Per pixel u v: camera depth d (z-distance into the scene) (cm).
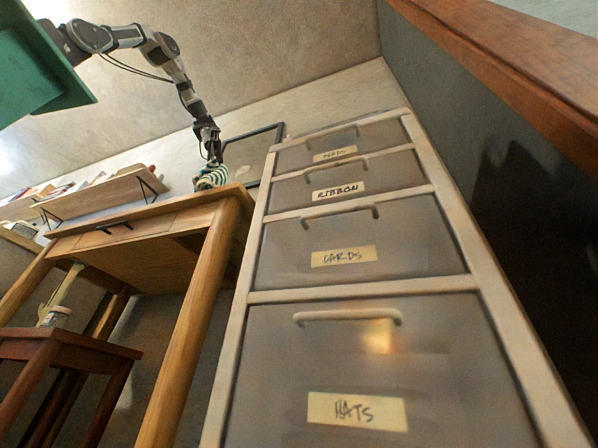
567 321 42.2
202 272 47.1
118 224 66.8
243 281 40.4
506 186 53.5
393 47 136.9
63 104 45.2
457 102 69.6
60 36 43.9
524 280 53.6
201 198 62.0
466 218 33.2
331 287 34.2
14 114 35.1
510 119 47.2
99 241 71.8
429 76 88.4
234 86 206.3
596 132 29.1
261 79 200.1
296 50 181.8
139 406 74.8
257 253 43.9
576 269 38.0
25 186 333.3
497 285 26.8
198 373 74.8
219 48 184.8
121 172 166.2
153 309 99.3
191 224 59.5
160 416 32.6
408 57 110.7
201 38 180.6
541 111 36.9
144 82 209.4
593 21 57.8
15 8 33.8
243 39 179.0
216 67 195.6
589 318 37.1
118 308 98.2
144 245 66.1
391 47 142.1
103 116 238.5
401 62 125.9
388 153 48.0
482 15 60.3
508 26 52.1
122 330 98.1
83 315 103.0
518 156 47.2
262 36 176.6
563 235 39.5
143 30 64.4
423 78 95.7
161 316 95.3
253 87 205.7
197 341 40.3
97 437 60.8
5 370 78.9
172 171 184.2
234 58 189.5
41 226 215.5
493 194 60.0
